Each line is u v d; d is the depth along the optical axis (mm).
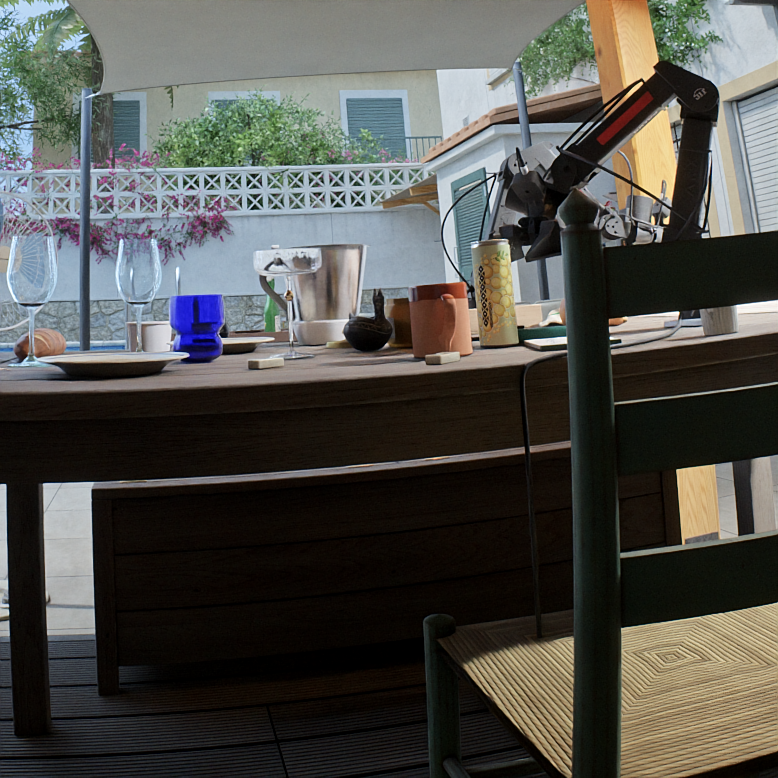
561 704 612
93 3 3853
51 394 783
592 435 525
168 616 1555
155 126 15650
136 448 828
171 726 1353
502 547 1682
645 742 528
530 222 1284
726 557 513
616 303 548
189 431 841
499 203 1748
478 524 1692
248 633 1565
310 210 11132
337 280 1531
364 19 4299
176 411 795
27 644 1356
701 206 1211
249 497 1651
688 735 526
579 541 519
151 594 1564
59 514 3041
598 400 528
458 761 754
